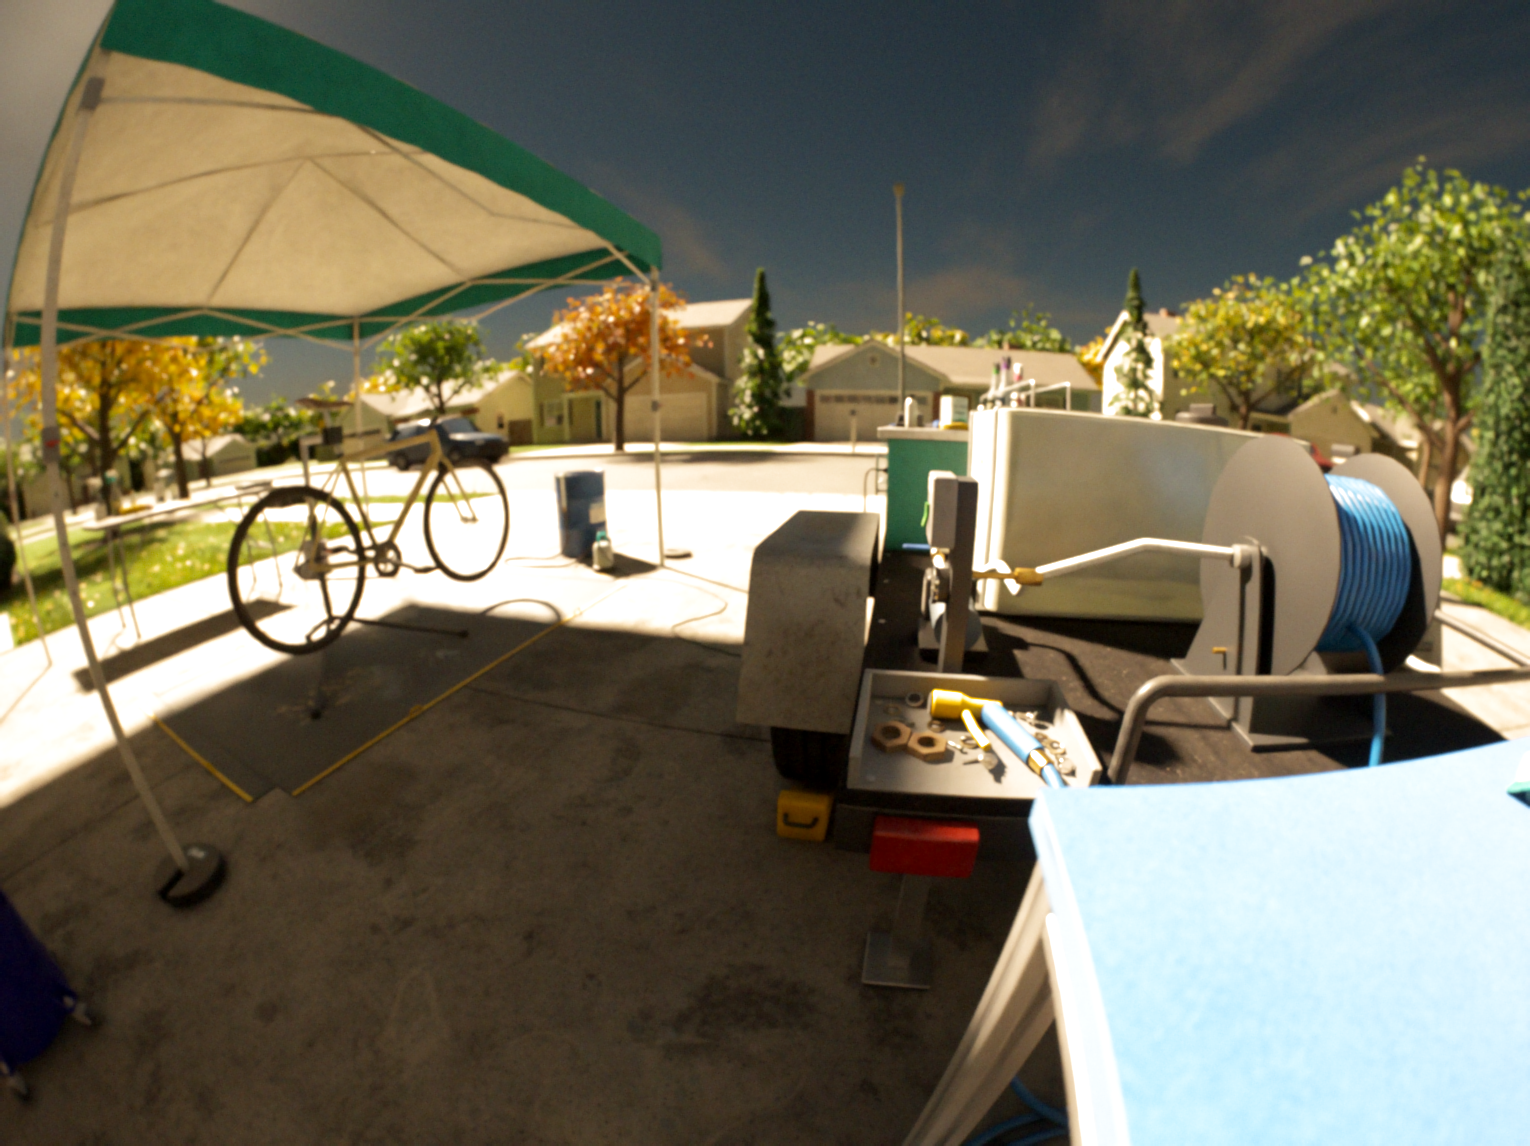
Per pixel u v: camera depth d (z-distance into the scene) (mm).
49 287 356
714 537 4406
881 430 1603
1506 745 168
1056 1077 535
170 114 708
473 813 1184
